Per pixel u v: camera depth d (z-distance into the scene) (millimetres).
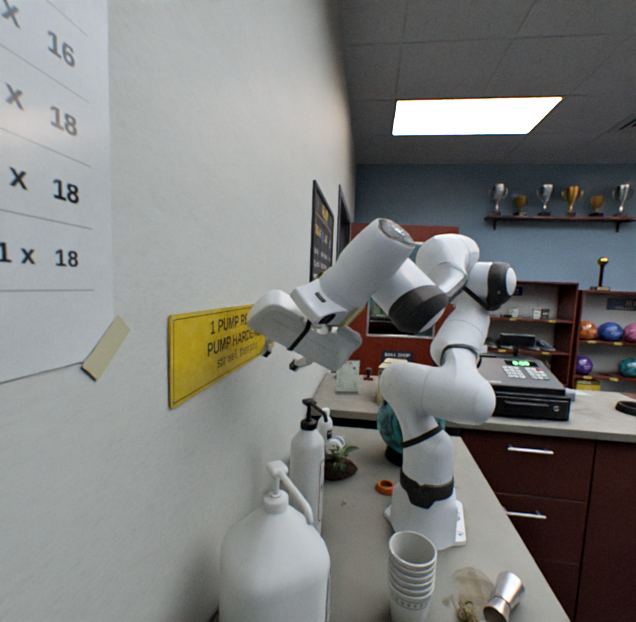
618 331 3538
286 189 936
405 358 3338
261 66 694
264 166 744
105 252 313
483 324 857
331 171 1834
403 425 770
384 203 3964
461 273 702
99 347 311
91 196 294
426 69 2216
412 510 757
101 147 302
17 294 237
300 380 1277
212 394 550
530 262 3832
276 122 814
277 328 582
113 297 328
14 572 247
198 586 536
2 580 238
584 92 2400
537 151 3419
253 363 740
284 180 911
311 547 478
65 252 272
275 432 955
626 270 3723
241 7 583
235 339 623
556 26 1819
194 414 495
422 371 759
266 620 429
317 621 471
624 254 3711
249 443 741
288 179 952
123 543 360
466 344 794
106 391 325
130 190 343
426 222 3927
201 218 486
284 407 1046
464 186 3843
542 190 3649
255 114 675
